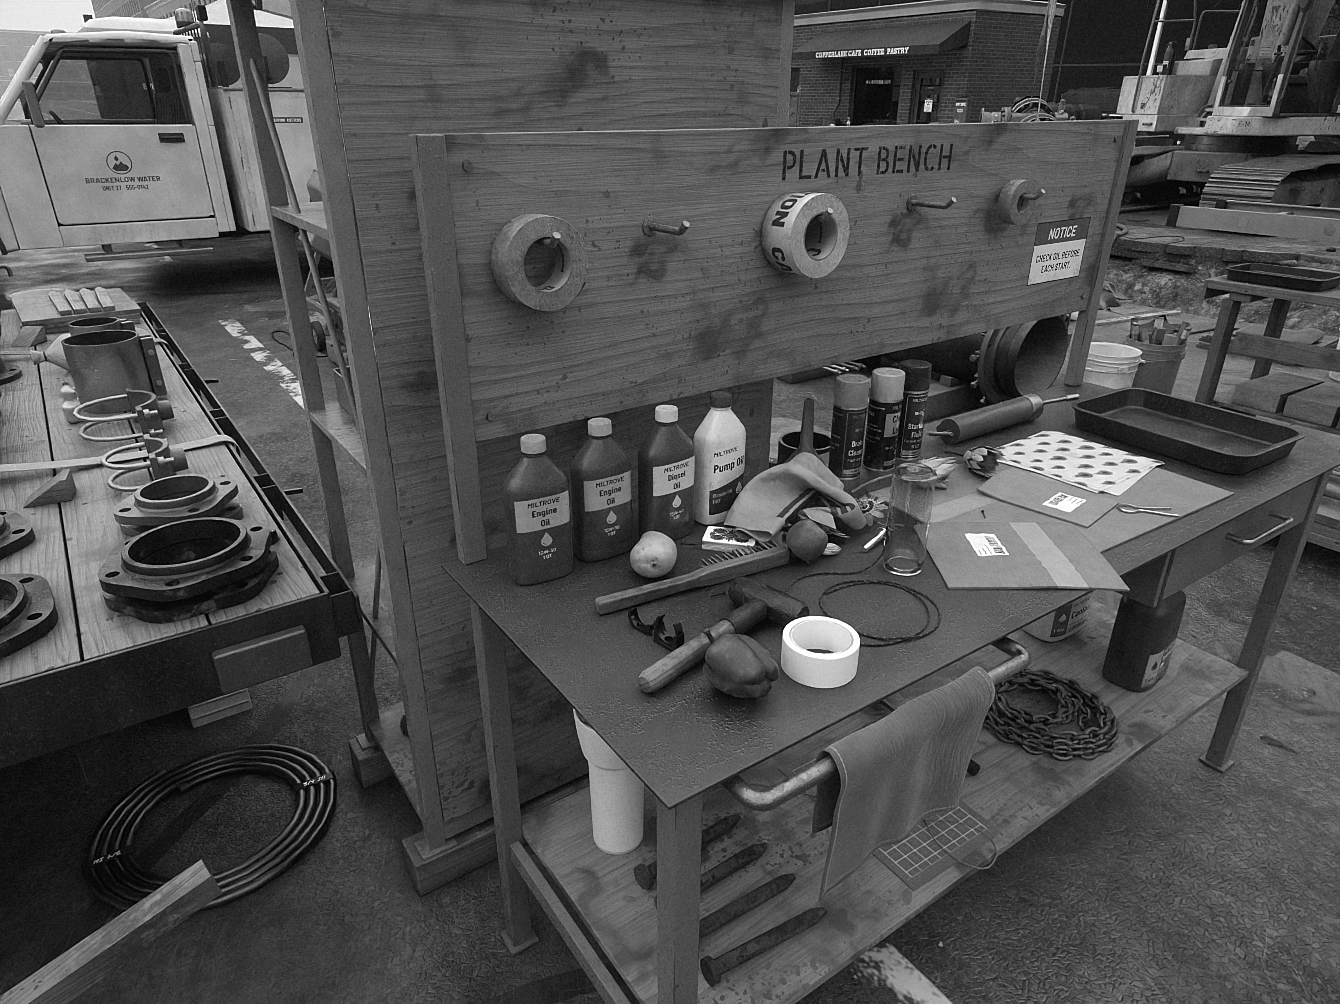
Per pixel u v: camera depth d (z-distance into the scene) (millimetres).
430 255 1190
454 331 1248
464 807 1840
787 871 1542
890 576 1370
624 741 1016
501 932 1761
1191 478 1730
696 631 1227
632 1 1434
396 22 1245
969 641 1207
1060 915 1814
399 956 1722
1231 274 3924
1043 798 1707
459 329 1251
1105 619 2295
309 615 1546
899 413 1717
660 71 1506
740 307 1550
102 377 2387
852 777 1012
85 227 6826
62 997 1170
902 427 1787
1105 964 1713
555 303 1259
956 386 4685
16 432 2285
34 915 1811
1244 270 4044
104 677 1385
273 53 7098
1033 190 1820
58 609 1501
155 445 2000
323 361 5594
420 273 1389
